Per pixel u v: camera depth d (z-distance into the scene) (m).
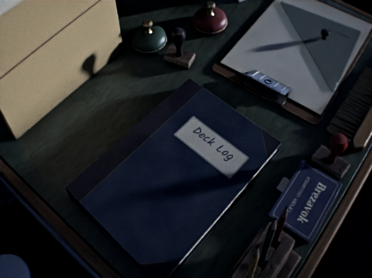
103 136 0.683
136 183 0.604
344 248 1.465
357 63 0.778
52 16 0.621
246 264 0.485
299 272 0.548
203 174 0.612
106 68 0.776
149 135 0.655
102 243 0.574
